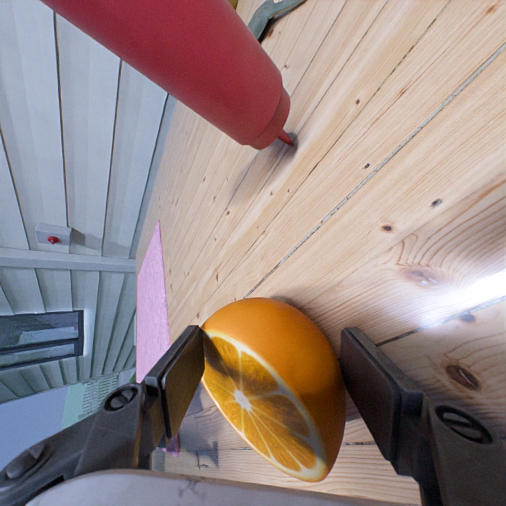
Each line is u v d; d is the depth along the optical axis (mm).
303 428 70
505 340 71
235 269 223
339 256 125
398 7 111
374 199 111
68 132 641
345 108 132
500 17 80
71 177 746
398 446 54
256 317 88
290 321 88
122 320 1819
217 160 293
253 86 104
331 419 68
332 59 144
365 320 109
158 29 77
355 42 131
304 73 166
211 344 97
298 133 164
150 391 62
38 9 451
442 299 85
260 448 102
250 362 79
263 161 200
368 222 113
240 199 229
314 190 145
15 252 865
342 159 130
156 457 390
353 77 129
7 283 1018
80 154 700
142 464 56
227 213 251
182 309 353
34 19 459
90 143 685
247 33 94
